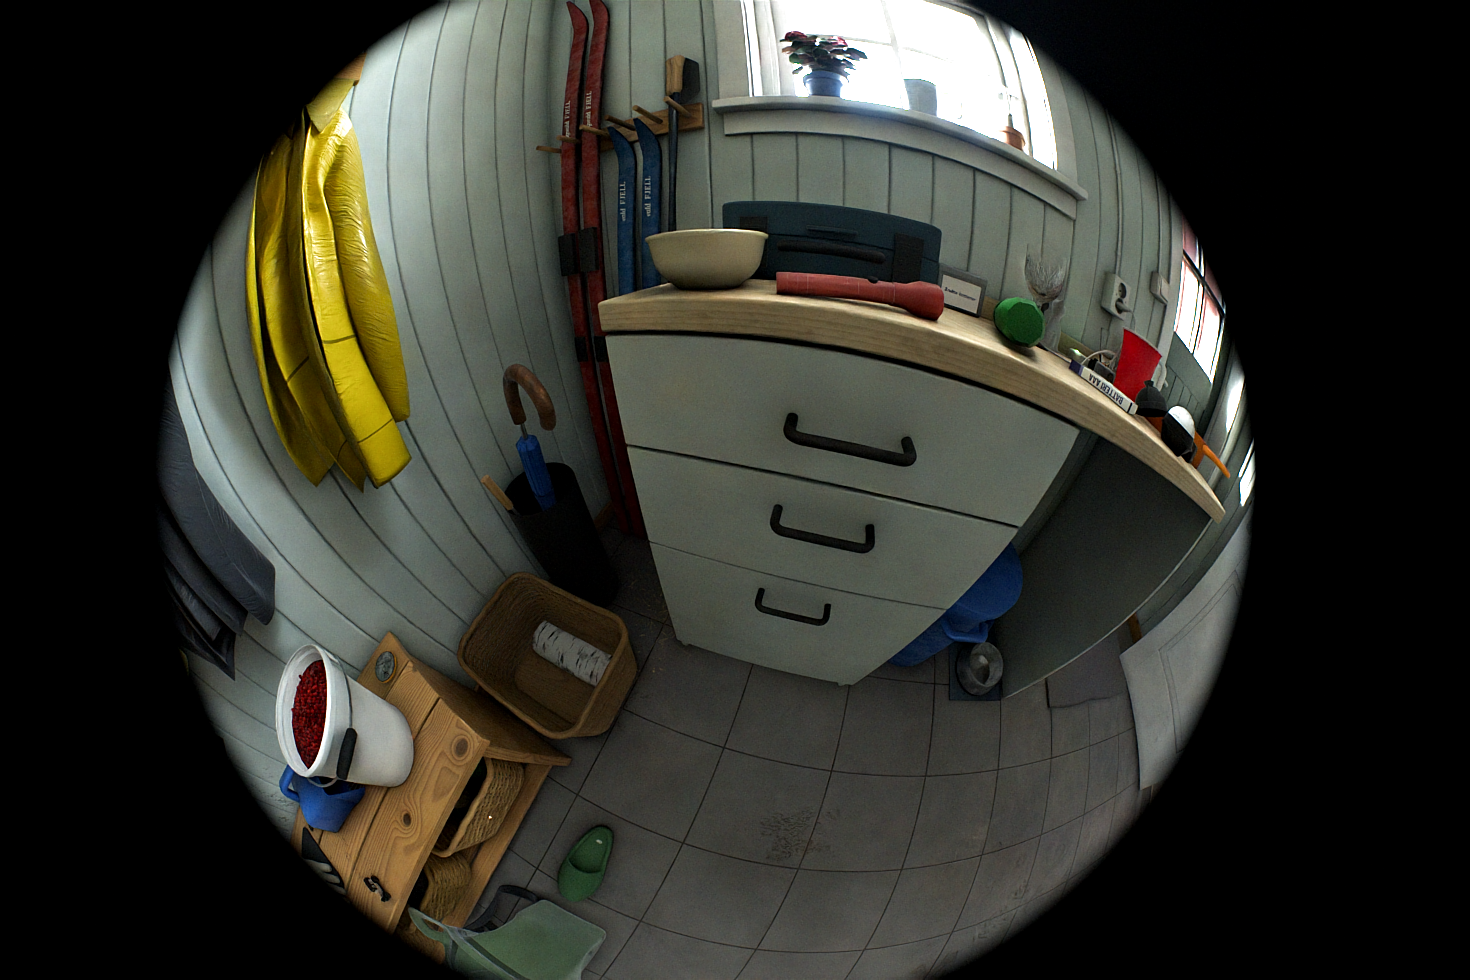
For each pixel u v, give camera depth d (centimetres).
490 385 62.1
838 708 67.8
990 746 44.5
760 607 44.7
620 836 42.2
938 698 62.8
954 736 52.0
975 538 27.1
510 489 72.3
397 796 15.5
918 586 35.1
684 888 30.7
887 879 23.6
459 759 25.9
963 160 23.1
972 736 49.7
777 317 22.1
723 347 25.6
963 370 18.4
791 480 32.3
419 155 18.7
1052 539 56.9
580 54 20.5
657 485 40.2
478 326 53.7
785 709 69.8
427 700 32.0
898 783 46.7
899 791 44.8
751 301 22.0
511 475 75.2
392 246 26.5
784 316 21.9
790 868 33.8
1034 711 45.6
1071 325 31.2
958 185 28.3
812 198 43.8
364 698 20.5
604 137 41.2
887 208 39.4
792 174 41.4
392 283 30.4
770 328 22.9
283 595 16.8
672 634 89.4
